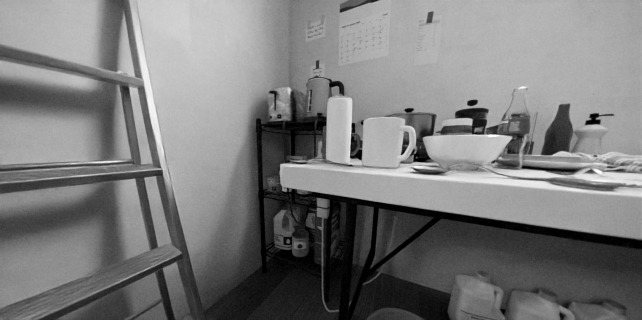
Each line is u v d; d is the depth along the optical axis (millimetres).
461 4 706
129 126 448
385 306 810
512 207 186
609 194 150
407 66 833
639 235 143
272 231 1141
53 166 339
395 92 874
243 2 784
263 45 921
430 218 879
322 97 789
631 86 525
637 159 360
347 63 961
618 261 589
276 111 859
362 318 749
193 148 662
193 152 663
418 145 504
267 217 1085
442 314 766
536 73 634
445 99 783
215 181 756
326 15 977
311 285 932
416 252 933
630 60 517
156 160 452
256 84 907
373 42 885
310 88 799
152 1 503
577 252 642
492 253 777
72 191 407
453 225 836
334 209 899
